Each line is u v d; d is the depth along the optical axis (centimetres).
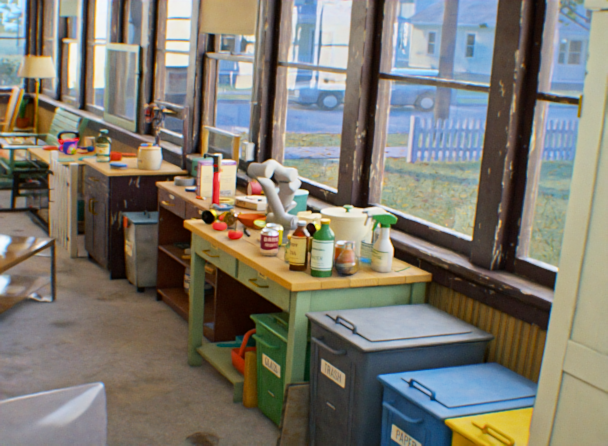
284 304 356.6
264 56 509.3
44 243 533.1
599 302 206.2
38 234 725.2
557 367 218.6
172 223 554.4
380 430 321.3
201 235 423.3
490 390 295.1
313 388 345.8
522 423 269.8
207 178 501.1
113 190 590.4
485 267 347.0
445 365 321.9
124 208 596.4
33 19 1062.4
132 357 467.9
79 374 441.4
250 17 525.3
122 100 805.2
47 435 246.4
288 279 347.7
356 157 429.0
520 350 331.4
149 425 388.4
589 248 208.1
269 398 391.2
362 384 313.3
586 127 204.9
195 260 443.6
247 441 377.5
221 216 433.5
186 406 410.2
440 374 307.9
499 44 329.6
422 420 285.2
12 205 805.0
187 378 443.4
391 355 312.2
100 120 807.2
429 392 291.9
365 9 410.1
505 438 259.1
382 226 361.1
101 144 620.1
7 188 906.2
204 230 423.8
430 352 317.6
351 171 431.9
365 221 370.6
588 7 199.6
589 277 208.7
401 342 313.8
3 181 917.1
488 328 347.6
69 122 838.2
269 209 415.0
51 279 548.0
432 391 286.6
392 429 303.4
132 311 542.7
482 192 345.6
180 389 429.4
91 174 625.9
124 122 748.6
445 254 366.6
